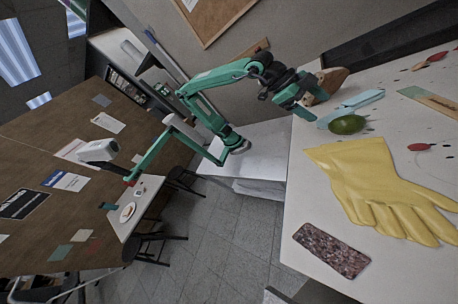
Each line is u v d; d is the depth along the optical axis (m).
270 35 0.702
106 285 1.606
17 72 1.817
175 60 0.995
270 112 1.177
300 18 0.615
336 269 0.226
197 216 1.480
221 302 0.880
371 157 0.295
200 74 0.442
